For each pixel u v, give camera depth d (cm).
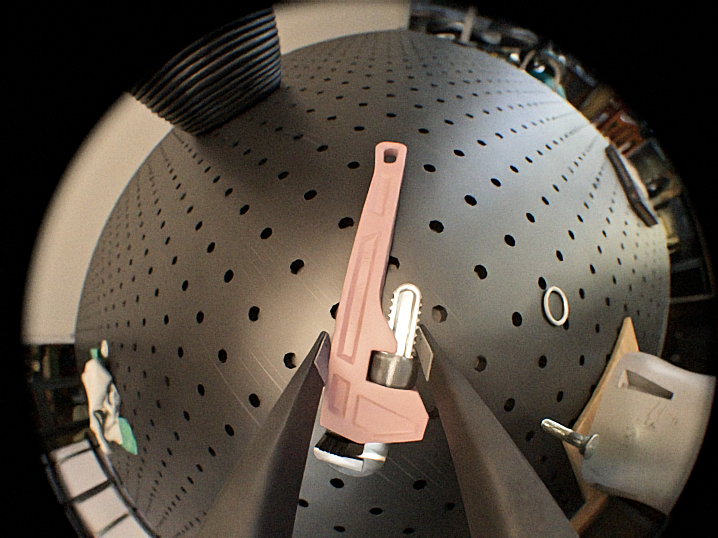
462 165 11.0
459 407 5.1
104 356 12.8
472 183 11.0
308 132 11.4
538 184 10.6
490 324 11.2
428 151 11.0
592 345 10.7
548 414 11.1
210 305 11.9
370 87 10.9
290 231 11.6
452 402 5.5
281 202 11.6
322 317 11.6
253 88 8.7
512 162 10.7
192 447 12.3
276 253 11.6
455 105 10.6
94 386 9.6
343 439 11.7
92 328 13.7
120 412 13.2
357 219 11.4
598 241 10.3
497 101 10.2
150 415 12.6
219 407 12.0
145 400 12.6
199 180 11.9
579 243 10.6
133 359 12.7
